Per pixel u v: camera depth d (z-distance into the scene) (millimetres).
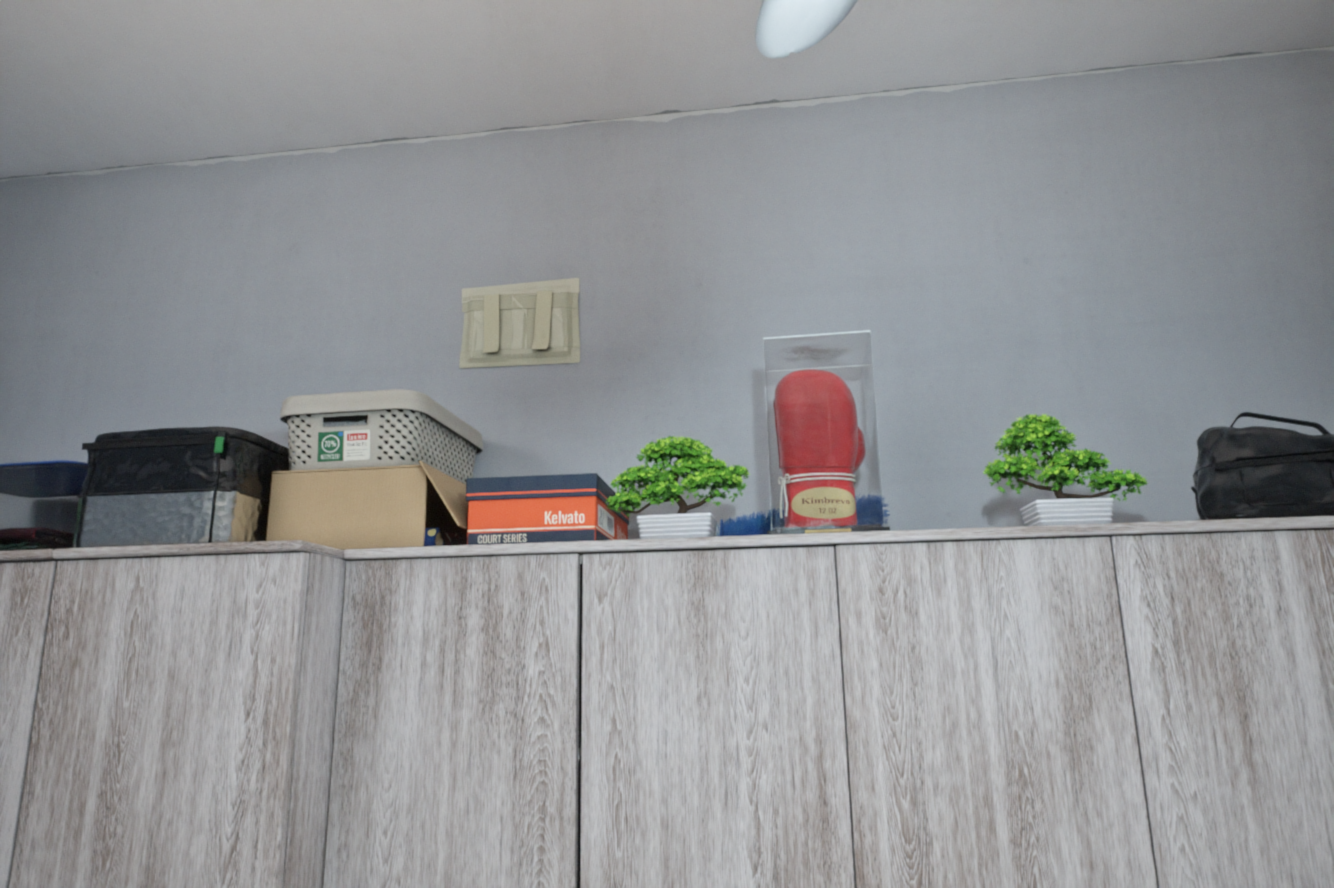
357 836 1416
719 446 1886
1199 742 1276
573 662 1431
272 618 1383
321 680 1434
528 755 1407
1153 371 1793
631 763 1381
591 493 1515
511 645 1451
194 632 1397
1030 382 1823
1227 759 1266
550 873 1361
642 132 2089
